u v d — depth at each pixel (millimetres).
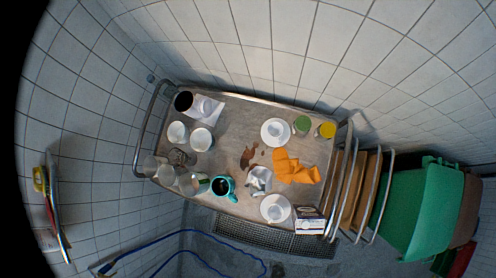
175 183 592
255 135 734
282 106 757
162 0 274
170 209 1096
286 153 718
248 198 681
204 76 761
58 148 181
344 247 1355
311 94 694
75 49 178
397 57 322
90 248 249
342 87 564
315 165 702
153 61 653
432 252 484
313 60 466
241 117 749
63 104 192
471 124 370
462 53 178
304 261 1330
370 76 445
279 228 645
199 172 662
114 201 510
